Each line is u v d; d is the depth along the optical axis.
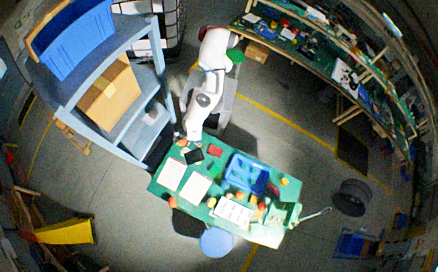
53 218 1.193
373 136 2.685
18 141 1.282
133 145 0.989
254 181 1.122
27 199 0.990
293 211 0.860
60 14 0.268
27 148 1.359
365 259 1.620
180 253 1.480
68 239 0.839
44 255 0.418
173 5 1.475
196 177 1.102
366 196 1.519
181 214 1.651
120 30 0.419
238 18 1.963
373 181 2.256
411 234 1.462
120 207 1.542
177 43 2.125
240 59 1.956
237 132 2.123
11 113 1.126
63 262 0.762
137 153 0.975
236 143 2.065
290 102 2.479
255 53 2.540
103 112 0.529
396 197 2.256
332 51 2.177
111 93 0.522
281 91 2.530
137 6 1.342
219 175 1.135
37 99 1.695
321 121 2.469
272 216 1.063
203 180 1.103
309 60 1.870
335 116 2.591
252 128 2.181
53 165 1.471
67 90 0.311
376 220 1.961
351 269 1.546
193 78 1.414
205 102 0.609
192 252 1.507
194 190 1.067
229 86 1.443
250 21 1.975
